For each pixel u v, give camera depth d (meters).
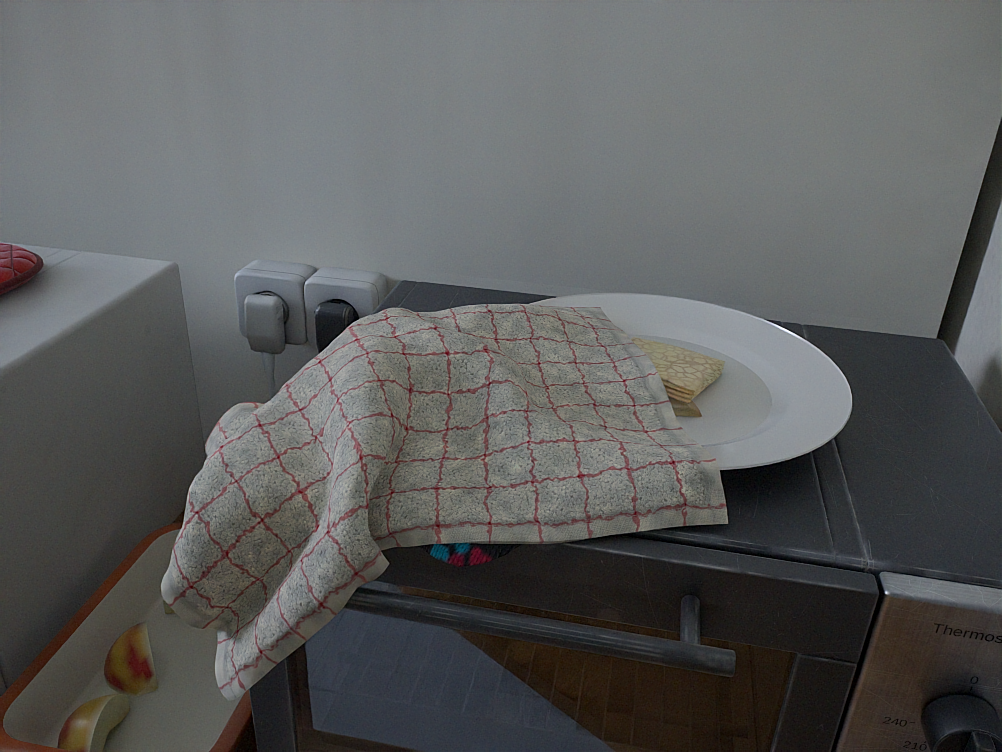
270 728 0.544
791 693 0.446
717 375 0.579
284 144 0.800
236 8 0.753
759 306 0.777
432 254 0.819
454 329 0.564
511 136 0.754
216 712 0.642
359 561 0.411
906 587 0.411
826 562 0.428
